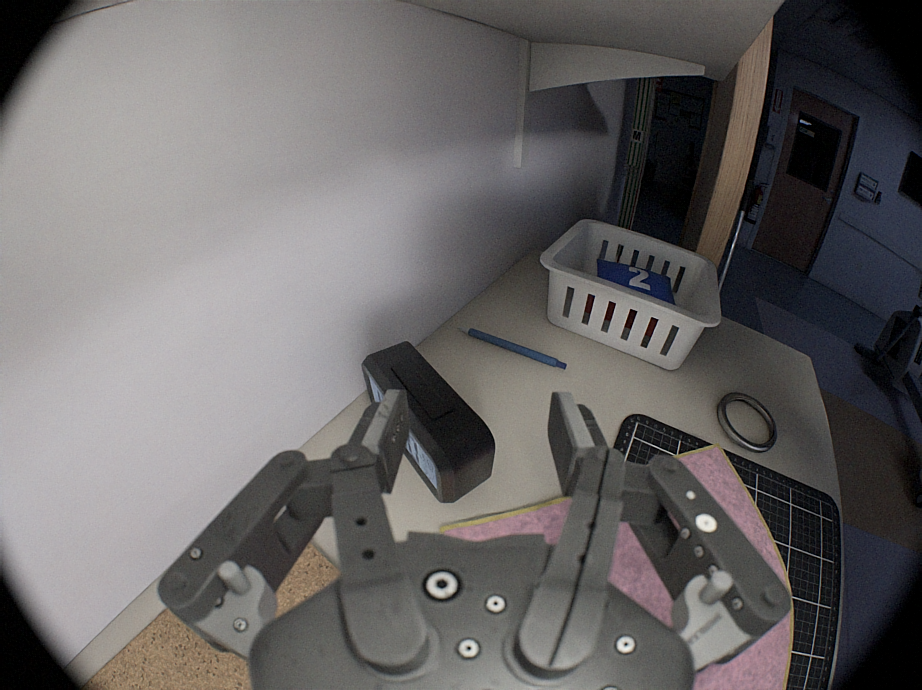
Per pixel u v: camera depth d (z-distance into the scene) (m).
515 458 0.293
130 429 0.149
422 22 0.215
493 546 0.066
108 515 0.135
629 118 1.052
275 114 0.166
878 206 1.796
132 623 0.132
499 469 0.285
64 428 0.106
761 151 2.553
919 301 1.720
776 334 1.914
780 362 0.384
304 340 0.263
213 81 0.123
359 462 0.091
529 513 0.250
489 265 0.499
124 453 0.146
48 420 0.096
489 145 0.378
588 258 0.539
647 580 0.195
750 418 0.311
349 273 0.280
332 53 0.173
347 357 0.316
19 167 0.053
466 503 0.260
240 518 0.067
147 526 0.165
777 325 2.005
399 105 0.245
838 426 1.225
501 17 0.224
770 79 2.139
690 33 0.158
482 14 0.217
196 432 0.196
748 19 0.093
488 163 0.393
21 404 0.079
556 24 0.229
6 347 0.069
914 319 1.029
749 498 0.233
